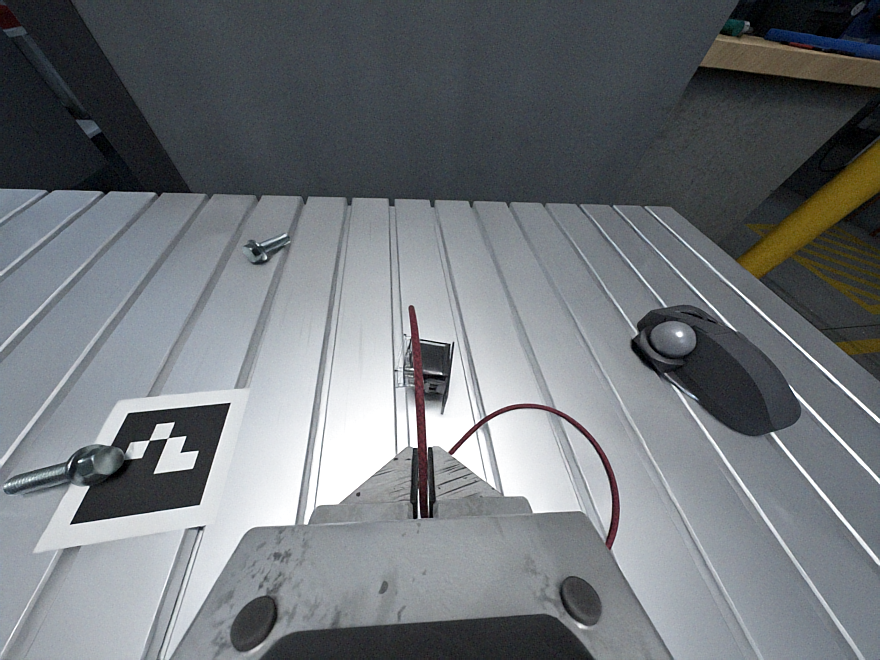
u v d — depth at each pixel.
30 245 0.278
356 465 0.184
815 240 2.009
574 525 0.057
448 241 0.349
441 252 0.353
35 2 0.307
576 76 0.437
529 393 0.228
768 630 0.152
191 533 0.159
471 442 0.200
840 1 2.244
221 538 0.155
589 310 0.296
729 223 0.954
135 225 0.312
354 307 0.268
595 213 0.430
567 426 0.214
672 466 0.203
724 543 0.176
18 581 0.138
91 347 0.219
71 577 0.140
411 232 0.353
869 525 0.190
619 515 0.177
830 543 0.181
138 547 0.149
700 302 0.321
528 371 0.241
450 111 0.450
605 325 0.284
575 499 0.183
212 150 0.444
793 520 0.188
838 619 0.158
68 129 1.095
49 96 1.037
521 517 0.059
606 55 0.422
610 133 0.513
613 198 0.627
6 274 0.257
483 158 0.516
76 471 0.151
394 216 0.394
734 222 0.953
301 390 0.212
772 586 0.164
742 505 0.191
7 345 0.214
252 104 0.407
